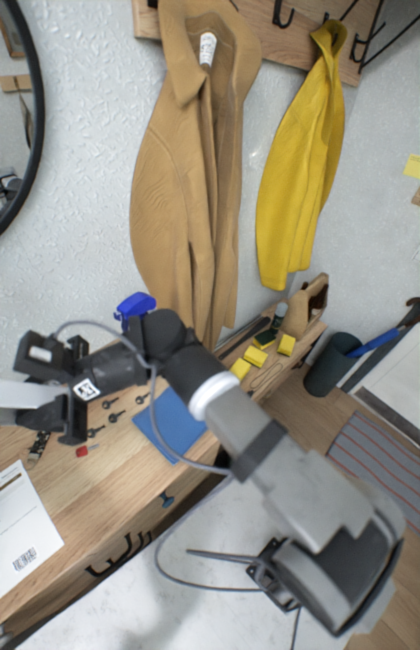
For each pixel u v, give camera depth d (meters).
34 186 0.362
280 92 0.566
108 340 0.703
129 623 0.356
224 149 0.452
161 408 0.575
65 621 0.346
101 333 0.668
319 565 0.139
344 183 1.002
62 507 0.432
